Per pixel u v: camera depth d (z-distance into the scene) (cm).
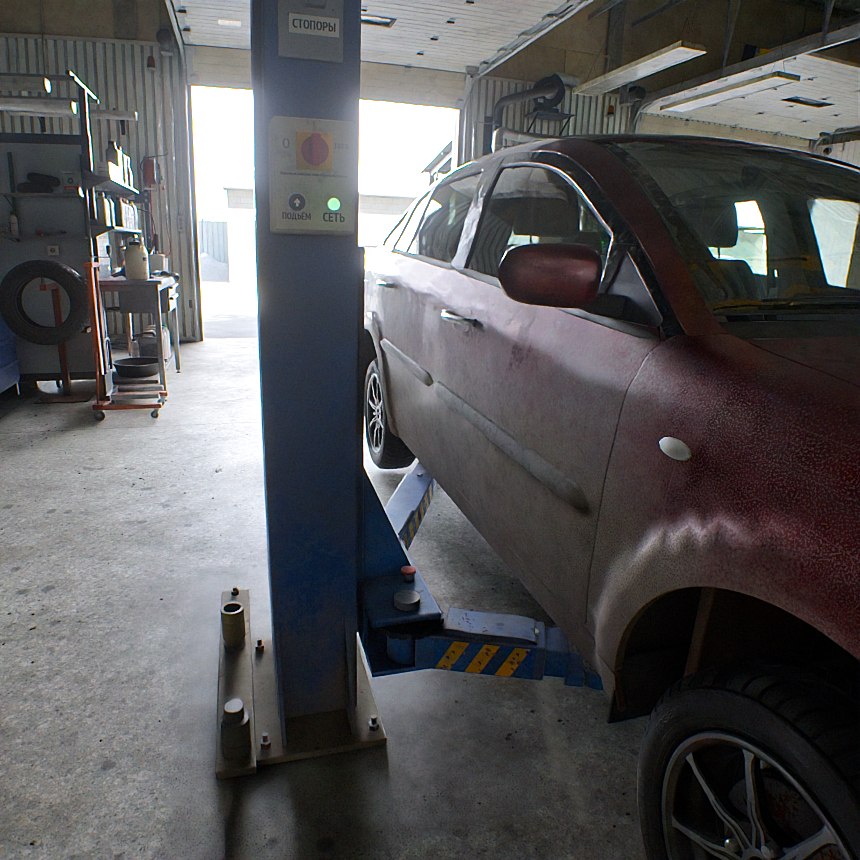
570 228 221.9
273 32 98.3
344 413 130.7
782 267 239.0
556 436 127.6
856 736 69.3
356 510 138.0
